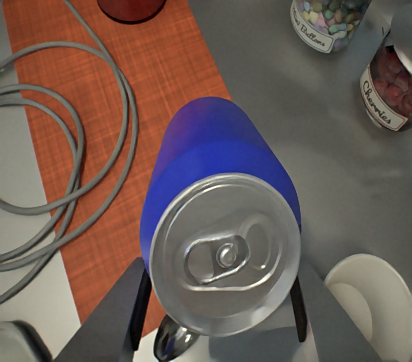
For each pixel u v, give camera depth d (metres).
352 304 0.286
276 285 0.127
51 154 0.275
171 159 0.118
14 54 0.294
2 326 0.213
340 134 0.353
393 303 0.262
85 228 0.256
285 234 0.121
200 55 0.347
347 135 0.355
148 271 0.119
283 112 0.347
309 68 0.376
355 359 0.108
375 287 0.274
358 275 0.275
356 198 0.330
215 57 0.352
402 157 0.361
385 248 0.317
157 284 0.108
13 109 0.282
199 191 0.109
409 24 0.305
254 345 0.260
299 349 0.267
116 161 0.286
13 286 0.231
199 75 0.337
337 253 0.304
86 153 0.282
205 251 0.114
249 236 0.117
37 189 0.264
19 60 0.298
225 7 0.381
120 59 0.323
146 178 0.287
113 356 0.099
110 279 0.251
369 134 0.362
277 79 0.360
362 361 0.107
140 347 0.241
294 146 0.335
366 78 0.351
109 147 0.289
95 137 0.289
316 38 0.358
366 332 0.280
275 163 0.125
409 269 0.314
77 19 0.329
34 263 0.244
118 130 0.297
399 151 0.363
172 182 0.111
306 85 0.366
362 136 0.359
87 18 0.332
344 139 0.352
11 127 0.276
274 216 0.118
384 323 0.270
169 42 0.344
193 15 0.366
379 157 0.354
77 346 0.100
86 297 0.243
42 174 0.267
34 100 0.284
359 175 0.340
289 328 0.271
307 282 0.136
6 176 0.261
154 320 0.248
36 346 0.221
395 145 0.365
